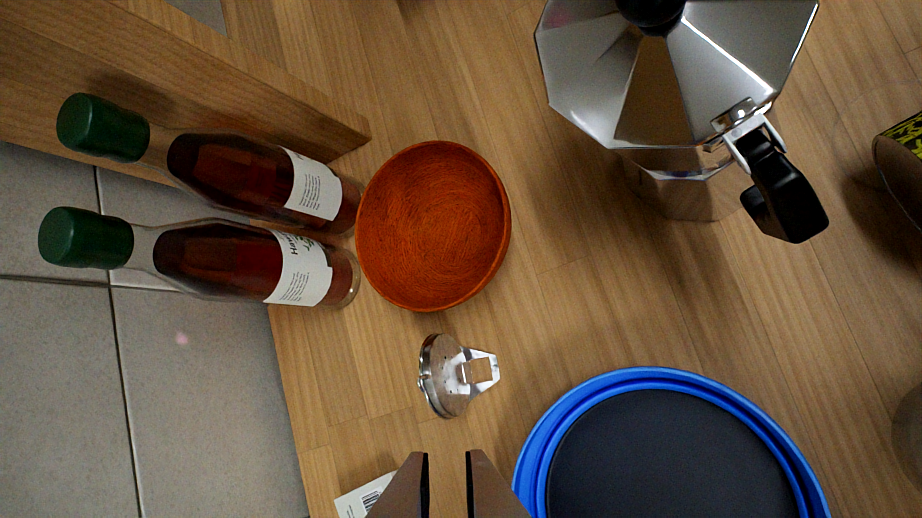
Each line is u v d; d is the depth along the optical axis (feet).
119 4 1.010
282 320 1.751
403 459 1.524
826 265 1.168
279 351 1.742
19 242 1.284
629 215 1.348
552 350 1.388
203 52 1.170
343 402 1.624
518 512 0.657
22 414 1.169
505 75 1.526
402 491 0.718
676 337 1.274
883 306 1.120
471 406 1.460
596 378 1.225
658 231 1.316
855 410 1.120
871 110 1.166
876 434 1.102
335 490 1.603
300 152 1.639
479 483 0.734
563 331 1.382
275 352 1.851
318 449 1.642
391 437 1.547
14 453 1.134
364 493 1.502
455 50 1.600
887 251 1.127
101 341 1.366
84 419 1.269
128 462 1.318
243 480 1.569
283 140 1.557
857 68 1.185
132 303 1.473
